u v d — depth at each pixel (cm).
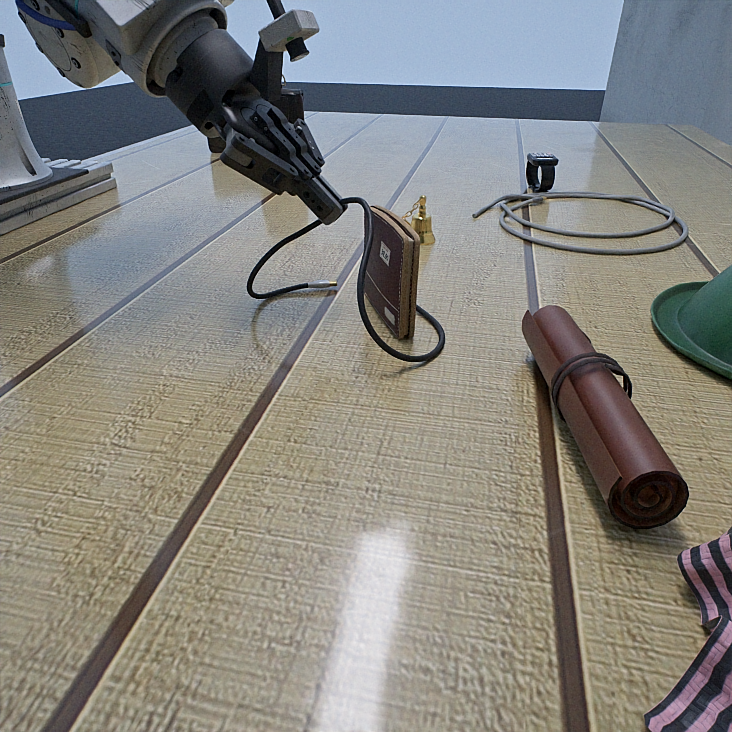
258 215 81.0
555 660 24.7
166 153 118.4
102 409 40.4
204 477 34.4
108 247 69.2
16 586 27.7
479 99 856.0
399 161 112.9
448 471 35.0
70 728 22.2
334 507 32.4
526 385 43.4
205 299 56.4
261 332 50.5
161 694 23.3
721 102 192.7
